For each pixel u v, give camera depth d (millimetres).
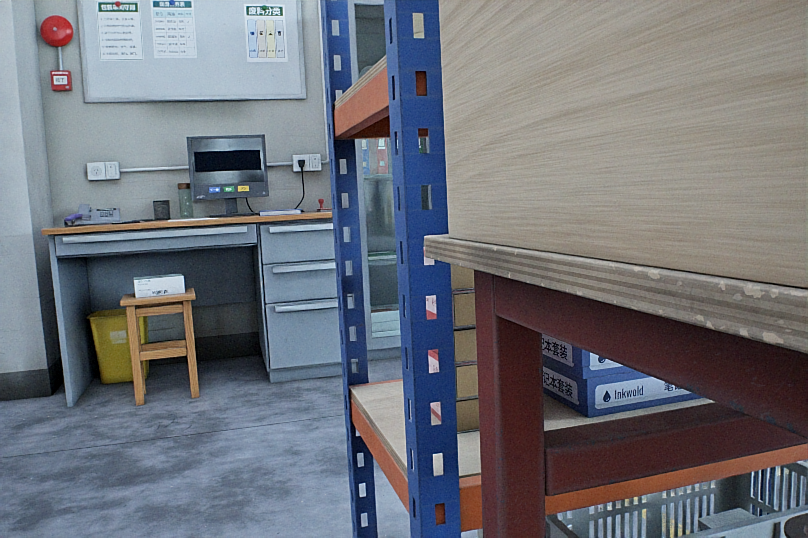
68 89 3124
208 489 1874
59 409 2700
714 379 263
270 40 3385
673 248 243
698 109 224
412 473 628
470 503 630
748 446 560
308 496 1803
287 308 2888
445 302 598
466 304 743
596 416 793
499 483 497
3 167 2763
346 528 1615
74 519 1712
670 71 236
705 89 220
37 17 3089
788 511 775
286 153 3476
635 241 265
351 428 1001
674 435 537
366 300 3235
